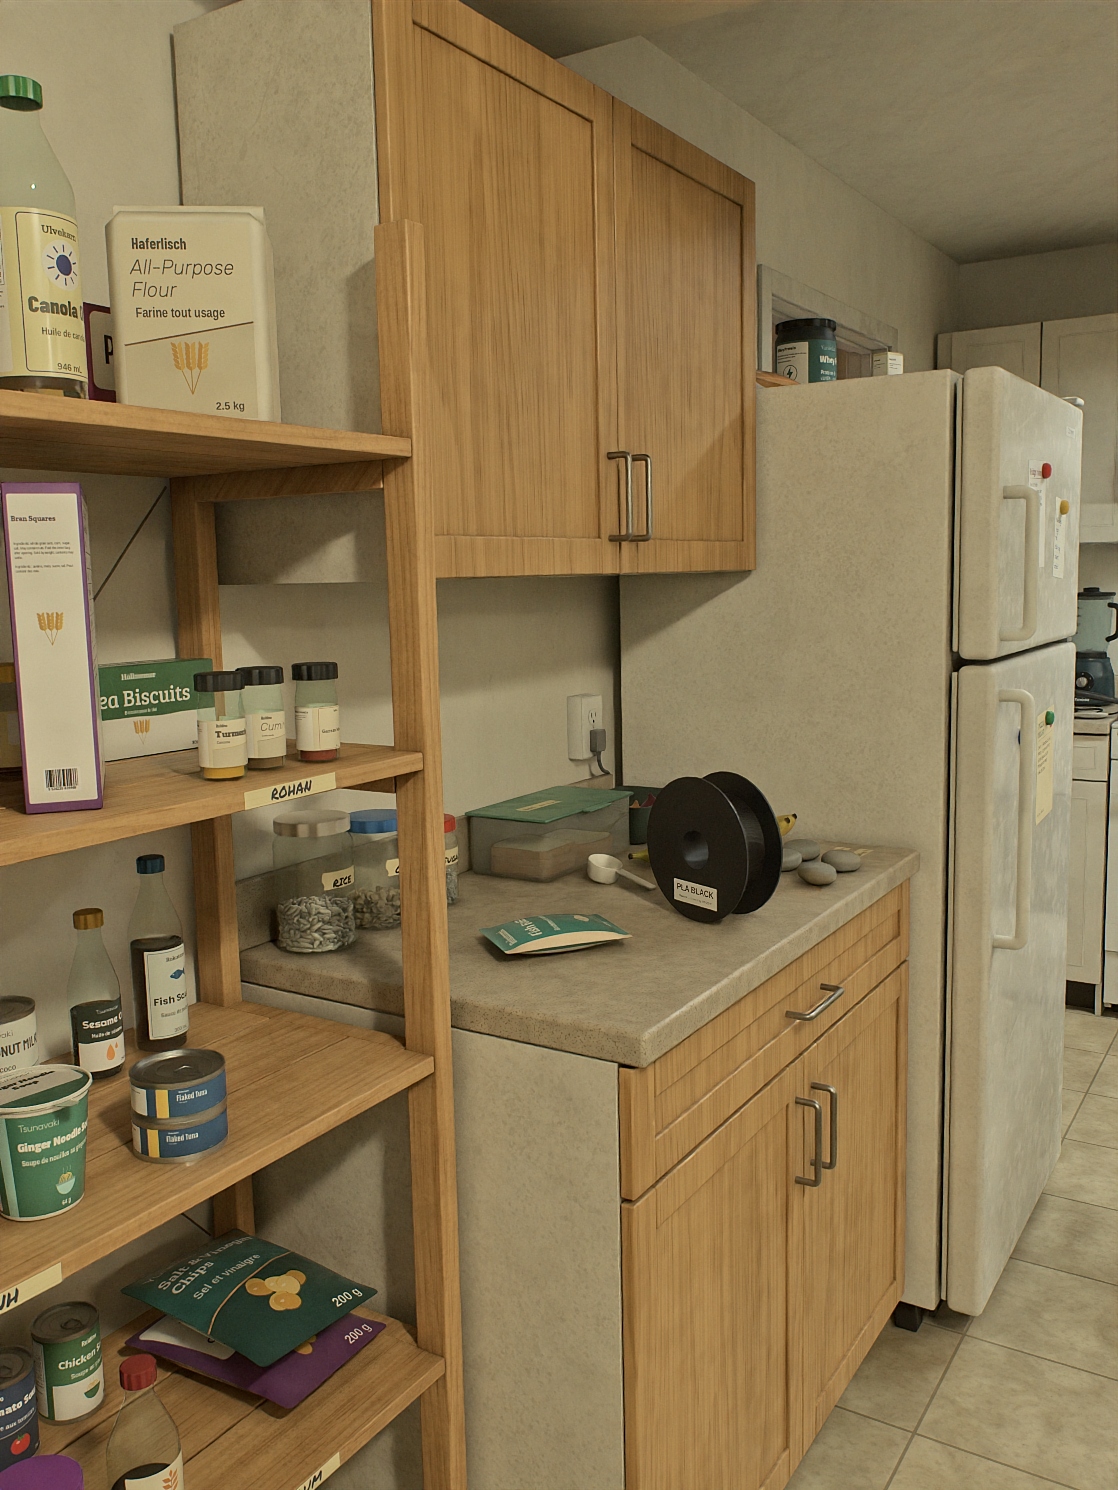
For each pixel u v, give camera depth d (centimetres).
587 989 145.1
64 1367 133.1
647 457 179.4
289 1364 136.2
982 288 436.3
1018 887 209.5
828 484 215.5
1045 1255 253.4
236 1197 160.4
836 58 257.8
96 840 100.2
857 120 294.1
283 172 142.4
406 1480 157.0
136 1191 109.9
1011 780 218.5
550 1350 142.1
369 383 139.4
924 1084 219.1
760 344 297.8
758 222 295.3
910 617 210.7
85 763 104.6
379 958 158.7
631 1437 137.7
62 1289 146.1
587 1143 135.9
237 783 117.2
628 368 180.1
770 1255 169.3
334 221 139.3
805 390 215.6
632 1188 133.7
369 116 135.1
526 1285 142.8
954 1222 219.2
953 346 411.8
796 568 220.3
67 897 144.1
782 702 224.7
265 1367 135.6
